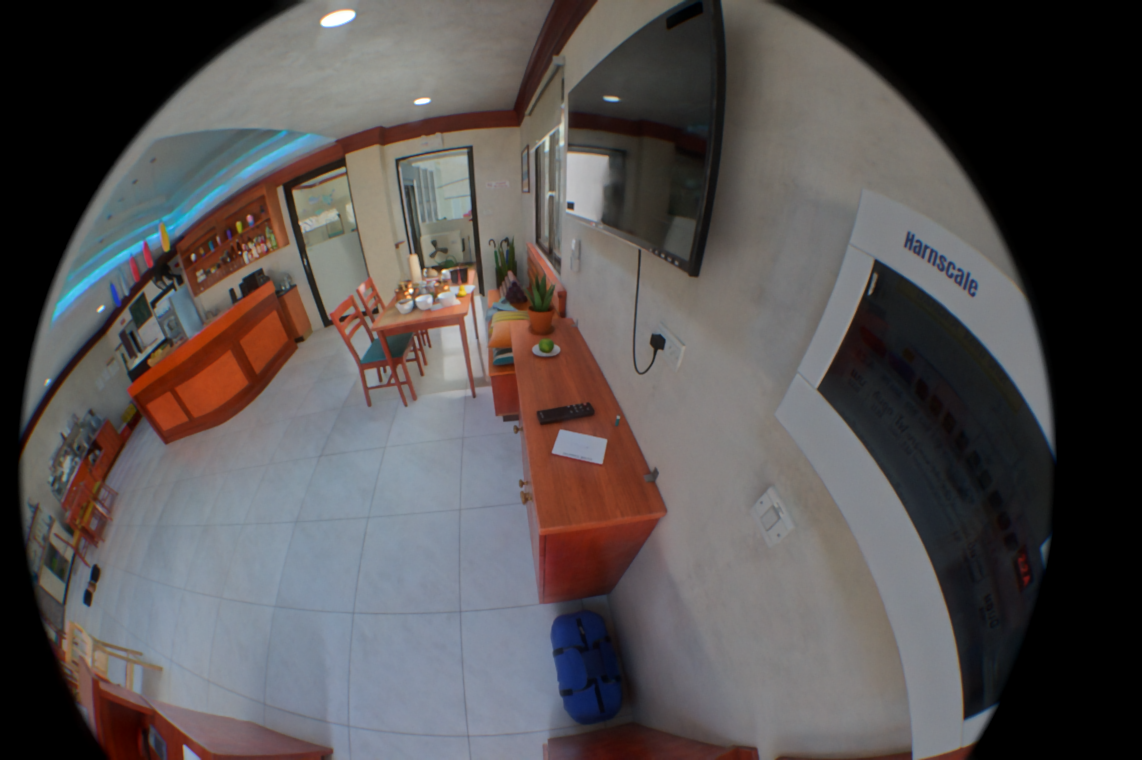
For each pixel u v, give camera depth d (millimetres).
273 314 2801
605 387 1080
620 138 427
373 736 920
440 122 2002
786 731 267
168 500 1674
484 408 2329
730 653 467
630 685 1072
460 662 1198
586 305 1228
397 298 1952
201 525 1550
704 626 572
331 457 2019
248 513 1664
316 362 3055
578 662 1013
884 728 99
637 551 954
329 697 1005
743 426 438
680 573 690
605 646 1063
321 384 2705
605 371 1121
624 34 224
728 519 498
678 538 697
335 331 3648
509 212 3124
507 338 1816
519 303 2708
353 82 662
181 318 2270
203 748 248
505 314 2279
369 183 2318
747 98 152
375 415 2316
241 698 855
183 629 982
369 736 916
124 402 2444
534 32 490
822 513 284
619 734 836
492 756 919
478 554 1559
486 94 1456
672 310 592
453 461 1980
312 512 1701
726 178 298
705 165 256
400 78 829
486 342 3051
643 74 236
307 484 1852
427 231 5035
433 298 2063
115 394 2106
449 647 1242
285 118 701
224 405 2329
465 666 1187
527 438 911
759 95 130
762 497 396
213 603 1179
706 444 554
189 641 948
